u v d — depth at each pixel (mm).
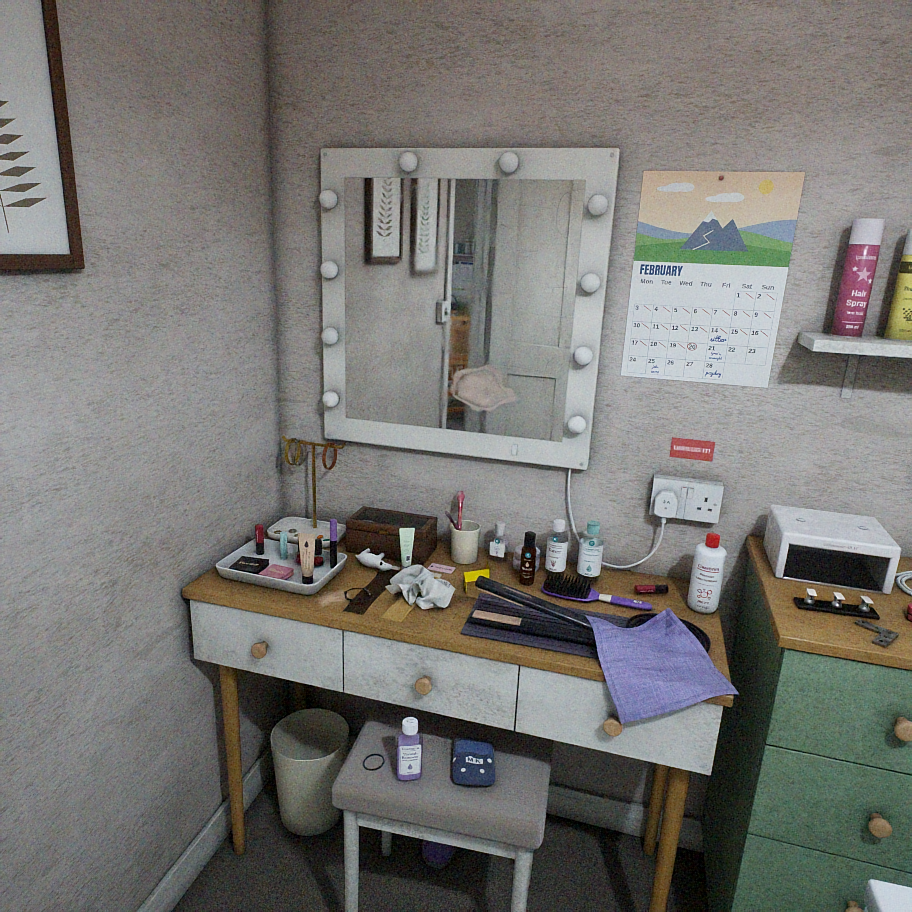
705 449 1494
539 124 1417
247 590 1450
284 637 1409
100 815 1303
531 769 1392
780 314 1383
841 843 1181
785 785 1182
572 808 1827
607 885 1651
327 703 1989
